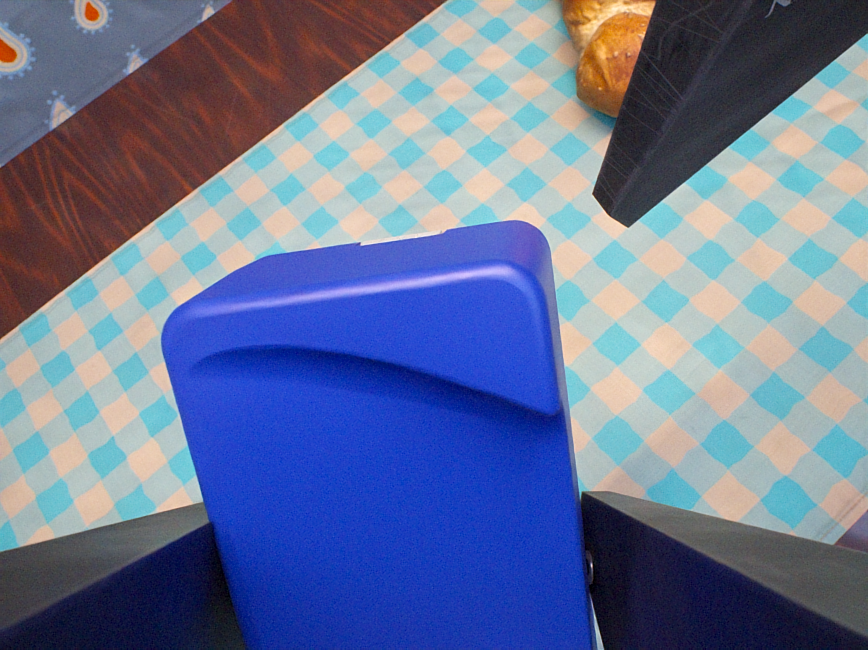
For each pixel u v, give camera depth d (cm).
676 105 8.9
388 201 44.4
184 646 7.7
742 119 10.2
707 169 41.2
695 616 6.8
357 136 47.2
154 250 46.2
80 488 39.9
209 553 8.6
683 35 8.4
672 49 8.7
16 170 52.0
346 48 51.0
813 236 38.3
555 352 7.9
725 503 33.4
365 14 52.2
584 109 44.7
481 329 7.4
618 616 9.5
